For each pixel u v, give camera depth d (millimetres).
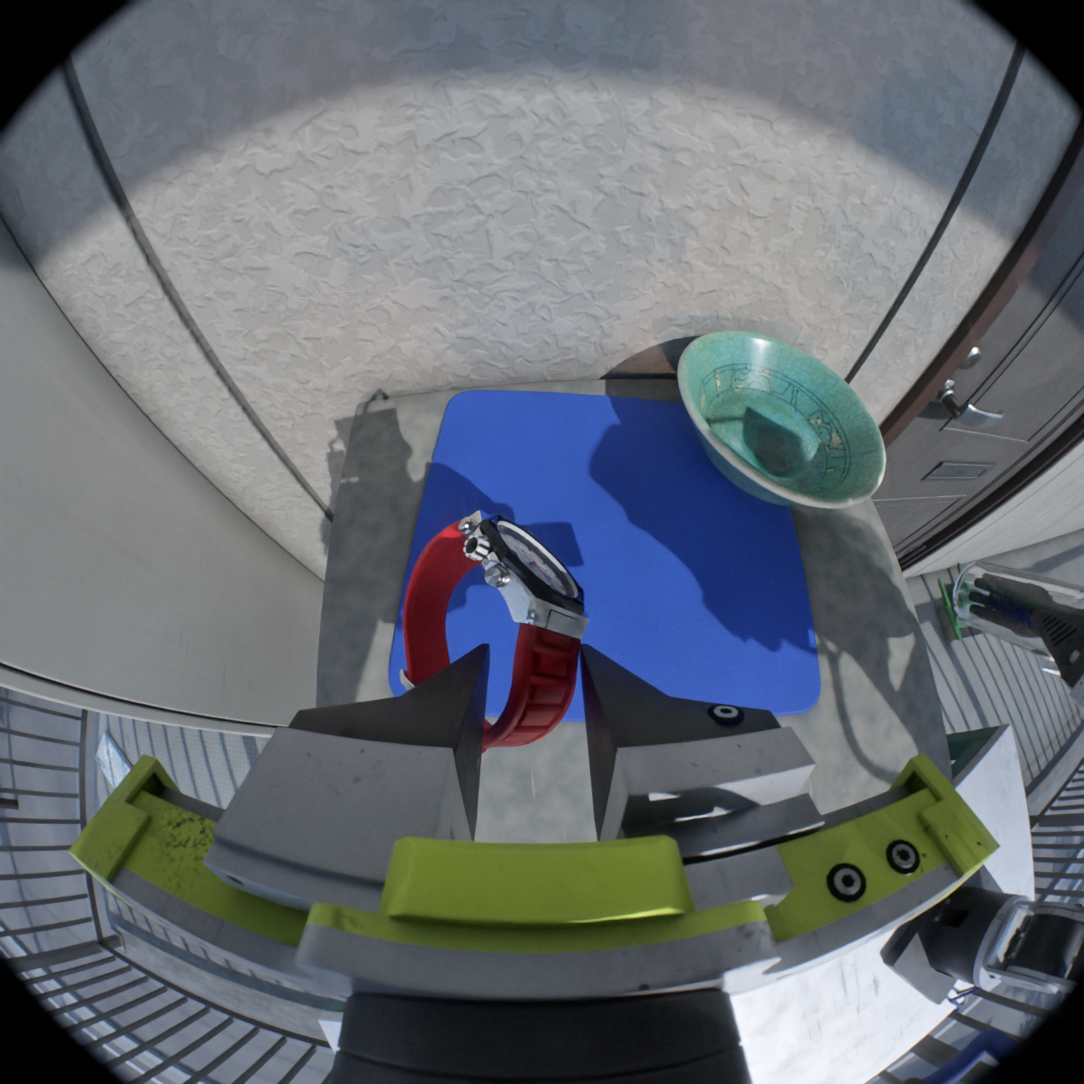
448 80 115
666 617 227
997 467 563
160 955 516
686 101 130
